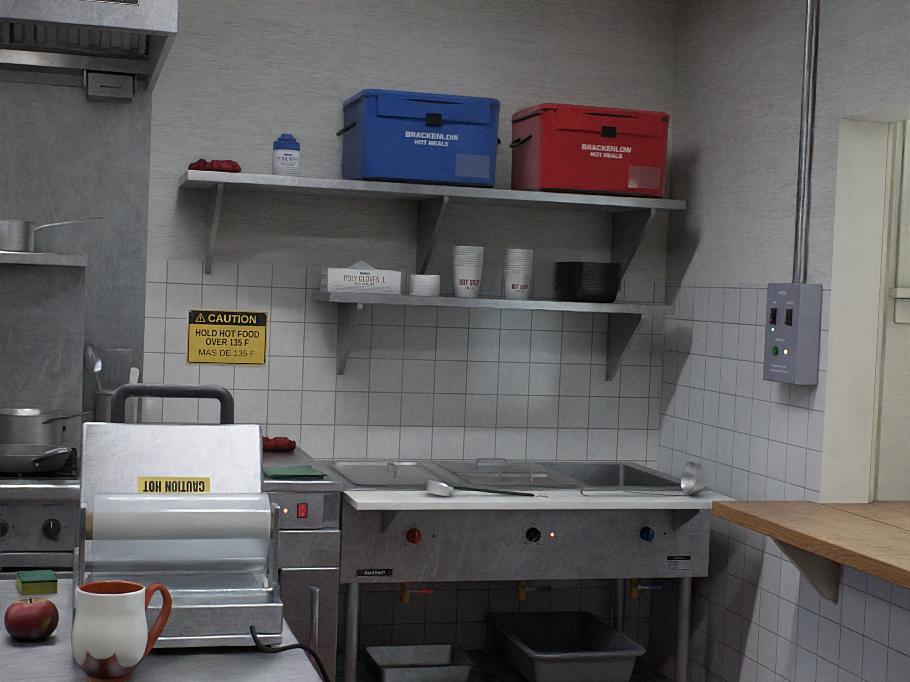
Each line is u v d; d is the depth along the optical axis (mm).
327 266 4509
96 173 4297
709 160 4517
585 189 4357
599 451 4793
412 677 4191
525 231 4683
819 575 3672
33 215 4253
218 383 4434
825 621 3745
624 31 4742
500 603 4723
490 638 4720
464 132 4241
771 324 3938
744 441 4226
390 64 4532
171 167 4362
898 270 3916
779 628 3985
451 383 4640
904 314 3929
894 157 3918
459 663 4379
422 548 3970
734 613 4256
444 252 4611
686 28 4719
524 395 4710
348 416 4552
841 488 3807
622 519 4130
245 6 4399
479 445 4676
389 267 4564
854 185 3772
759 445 4133
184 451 2150
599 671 4217
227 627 1951
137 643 1794
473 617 4700
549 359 4728
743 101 4298
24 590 2267
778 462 4019
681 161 4727
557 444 4750
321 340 4515
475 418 4668
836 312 3776
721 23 4462
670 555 4178
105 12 3209
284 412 4495
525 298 4473
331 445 4541
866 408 3815
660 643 4777
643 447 4836
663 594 4765
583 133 4343
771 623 4031
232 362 4438
